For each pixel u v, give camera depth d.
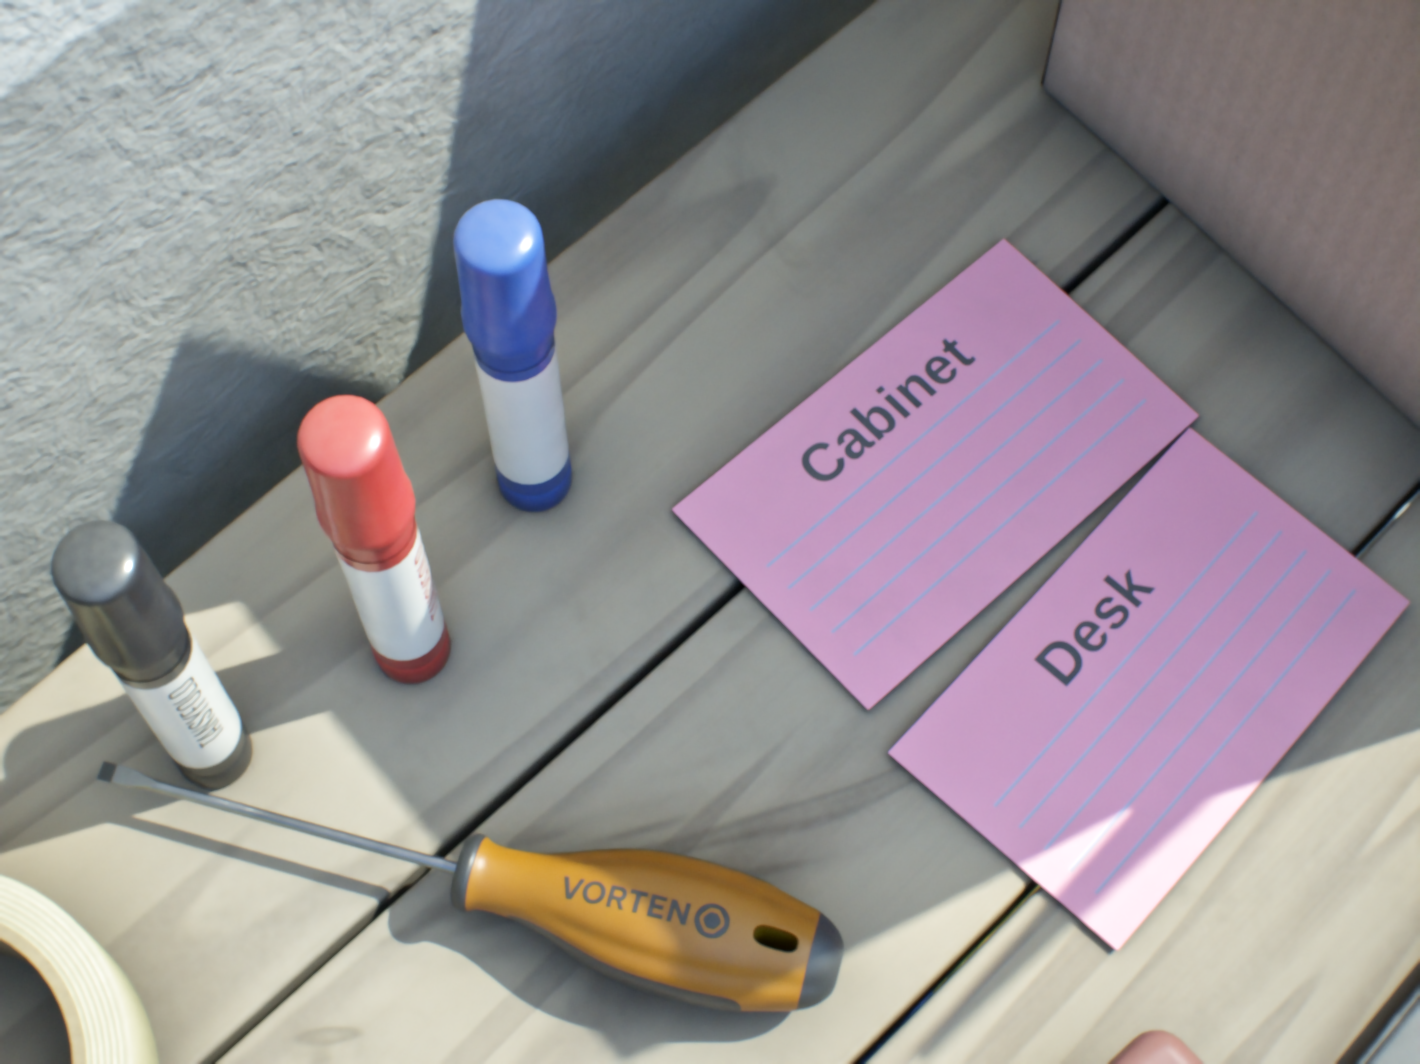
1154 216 0.630
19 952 0.511
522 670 0.561
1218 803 0.543
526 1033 0.521
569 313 0.605
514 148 0.619
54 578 0.438
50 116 0.459
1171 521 0.575
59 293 0.505
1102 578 0.568
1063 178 0.623
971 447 0.584
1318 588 0.567
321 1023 0.522
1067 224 0.617
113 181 0.491
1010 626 0.563
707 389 0.595
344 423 0.450
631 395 0.594
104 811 0.544
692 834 0.542
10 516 0.555
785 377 0.596
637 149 0.676
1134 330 0.602
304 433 0.450
